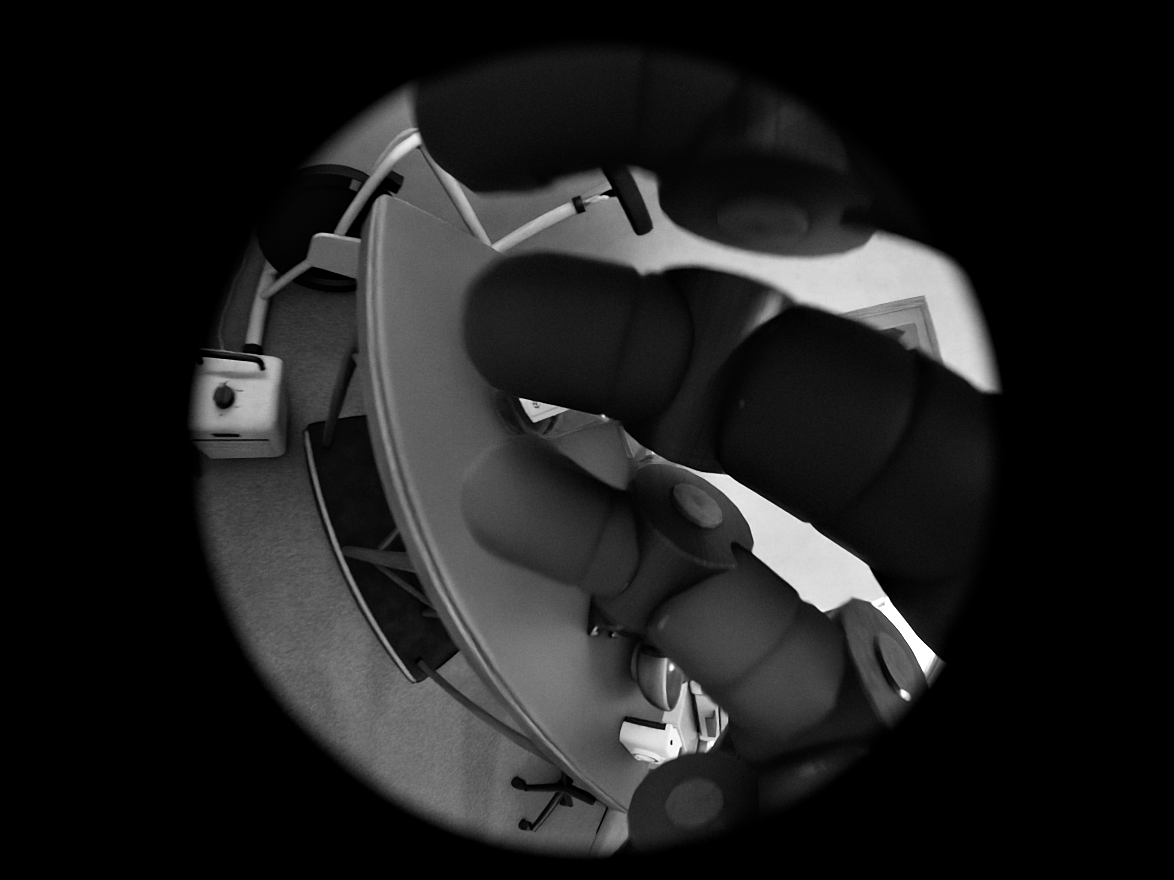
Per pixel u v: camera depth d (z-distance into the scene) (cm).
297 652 22.8
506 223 79.2
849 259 42.6
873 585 53.1
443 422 12.6
